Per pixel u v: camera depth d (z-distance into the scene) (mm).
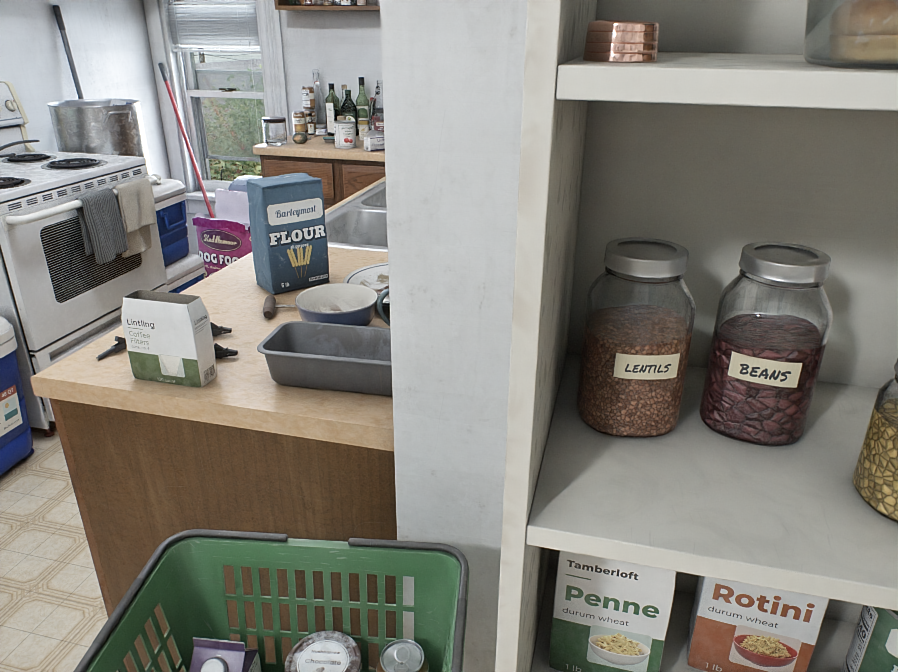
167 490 1147
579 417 674
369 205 2320
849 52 400
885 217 670
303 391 1078
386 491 1030
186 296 1072
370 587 1120
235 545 883
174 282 3229
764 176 683
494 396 879
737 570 495
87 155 2889
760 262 584
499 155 755
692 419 673
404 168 788
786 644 743
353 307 1336
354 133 3242
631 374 607
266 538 880
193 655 855
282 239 1425
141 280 2900
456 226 800
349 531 1082
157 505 1168
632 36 421
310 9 3377
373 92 3665
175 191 3214
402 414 926
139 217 2731
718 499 558
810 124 654
